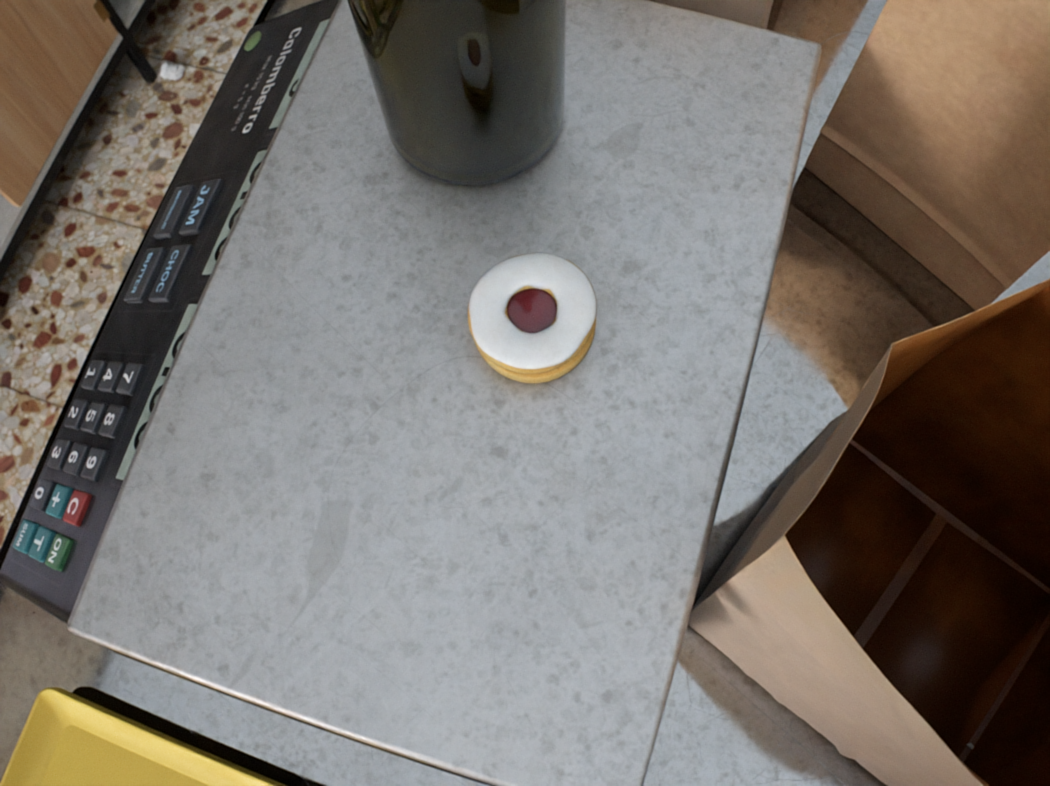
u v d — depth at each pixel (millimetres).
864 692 347
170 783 480
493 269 392
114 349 509
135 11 1980
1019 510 468
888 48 467
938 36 440
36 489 490
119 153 2083
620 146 434
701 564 374
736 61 448
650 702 356
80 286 1977
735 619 419
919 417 476
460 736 354
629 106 441
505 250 419
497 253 418
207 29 2188
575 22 458
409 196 429
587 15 459
